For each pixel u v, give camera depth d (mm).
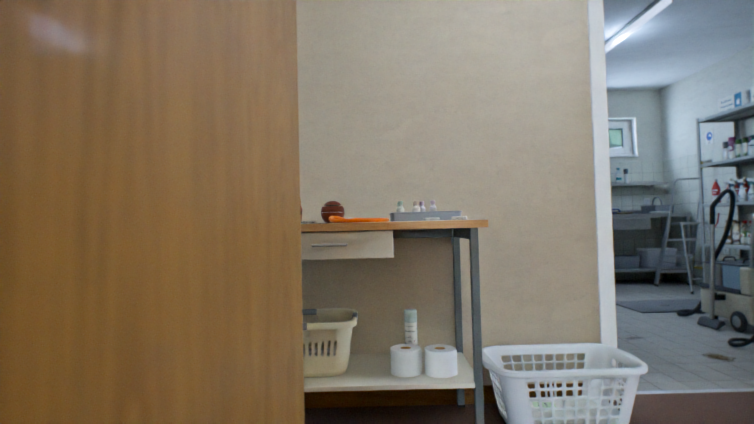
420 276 2238
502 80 2268
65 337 99
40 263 92
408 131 2261
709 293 3633
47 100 95
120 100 124
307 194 2252
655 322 3832
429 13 2280
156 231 143
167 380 148
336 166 2256
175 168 159
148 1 141
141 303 132
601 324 2216
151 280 139
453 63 2272
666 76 6024
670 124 6425
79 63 106
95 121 112
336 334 1838
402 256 2242
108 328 115
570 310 2231
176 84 161
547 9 2279
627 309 4413
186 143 169
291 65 431
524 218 2246
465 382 1761
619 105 6645
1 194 82
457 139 2259
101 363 112
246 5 264
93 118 111
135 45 133
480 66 2271
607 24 4373
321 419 2069
